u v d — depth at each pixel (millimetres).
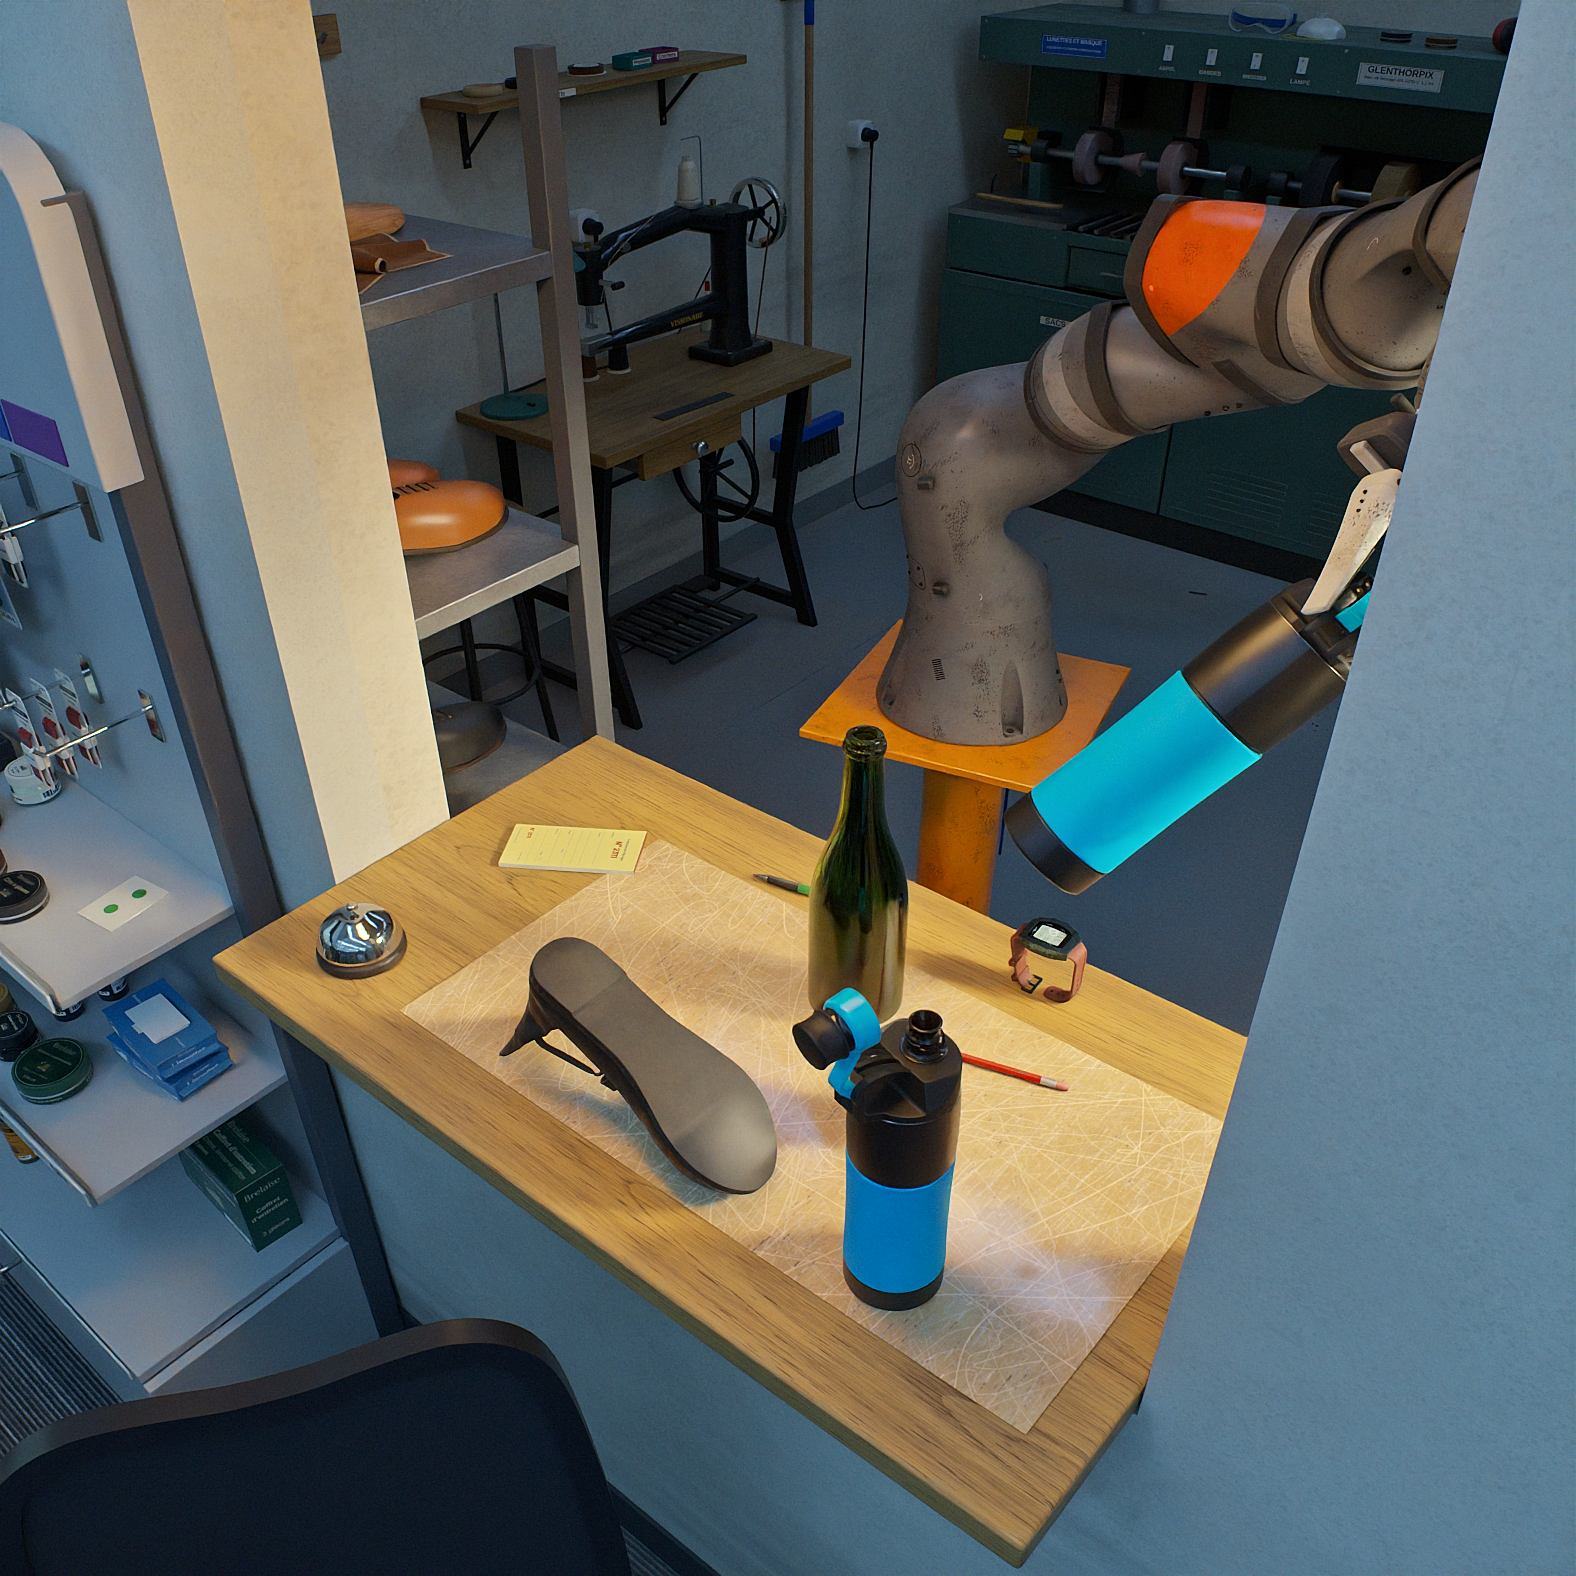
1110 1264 1053
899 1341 1005
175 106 1021
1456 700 593
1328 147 3647
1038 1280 1044
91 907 1558
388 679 1401
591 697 1809
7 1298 2167
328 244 1162
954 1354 995
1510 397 522
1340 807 654
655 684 3655
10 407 1266
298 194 1123
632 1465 1734
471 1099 1205
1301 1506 919
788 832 1507
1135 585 4054
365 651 1365
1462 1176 708
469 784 1880
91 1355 1945
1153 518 4240
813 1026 837
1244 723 839
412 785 1483
